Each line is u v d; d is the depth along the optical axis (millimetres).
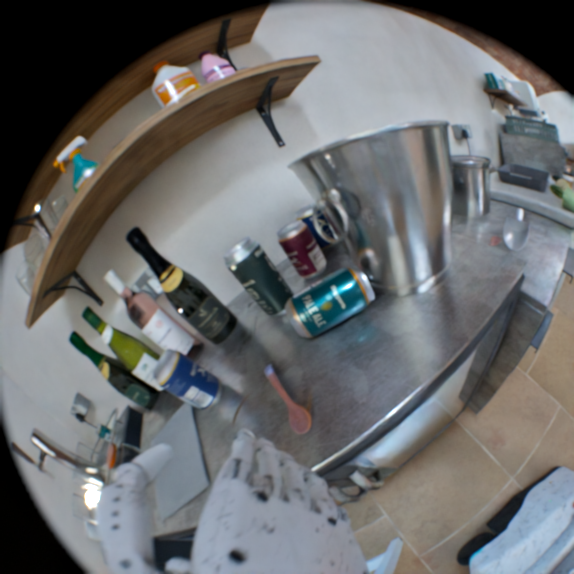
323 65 216
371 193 158
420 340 223
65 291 221
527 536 186
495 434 705
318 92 295
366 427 189
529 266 284
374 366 229
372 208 172
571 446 405
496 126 534
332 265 408
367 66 238
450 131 515
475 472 649
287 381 267
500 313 223
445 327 218
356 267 258
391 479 808
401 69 253
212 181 365
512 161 642
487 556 236
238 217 462
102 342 381
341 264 396
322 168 148
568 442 430
